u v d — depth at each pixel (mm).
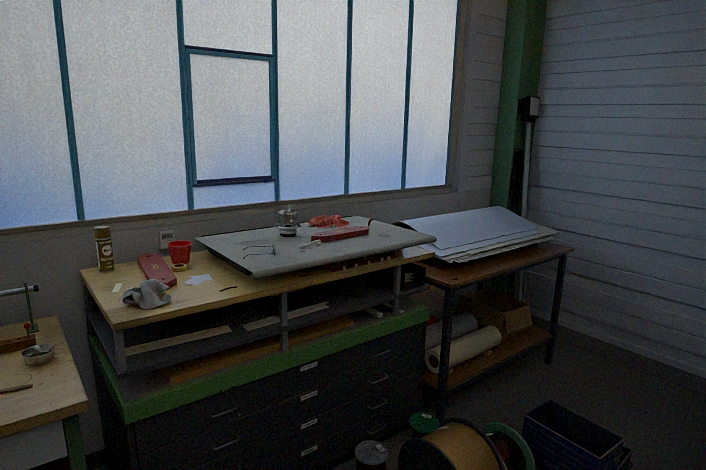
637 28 3147
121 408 1635
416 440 1998
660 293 3261
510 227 3334
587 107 3507
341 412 2305
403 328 2445
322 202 2937
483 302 3756
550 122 3738
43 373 1571
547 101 3733
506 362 3087
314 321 2068
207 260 2238
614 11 3262
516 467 2078
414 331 2525
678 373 3229
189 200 2434
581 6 3419
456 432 2035
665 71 3052
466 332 3214
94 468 2343
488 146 3798
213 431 1868
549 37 3645
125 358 1599
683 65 2981
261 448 2039
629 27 3185
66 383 1516
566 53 3558
